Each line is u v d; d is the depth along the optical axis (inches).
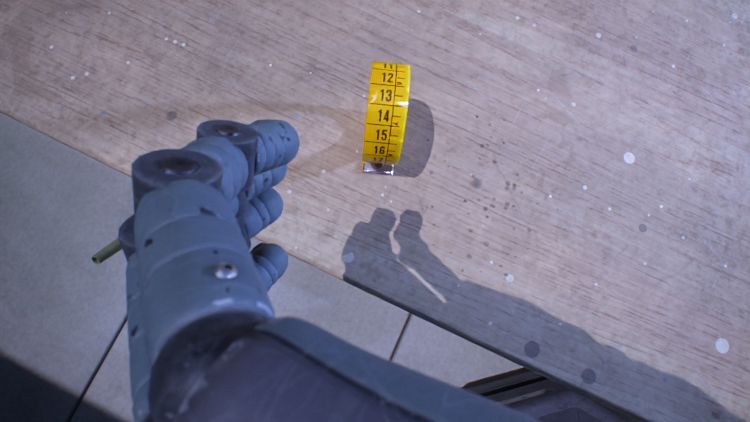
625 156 10.16
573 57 10.70
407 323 42.05
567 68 10.61
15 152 43.10
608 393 8.87
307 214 9.36
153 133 9.57
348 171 9.65
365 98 10.08
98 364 39.13
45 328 39.43
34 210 41.88
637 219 9.81
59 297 40.15
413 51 10.45
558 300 9.26
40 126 9.46
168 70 9.95
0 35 9.90
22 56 9.81
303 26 10.43
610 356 9.05
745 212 10.02
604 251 9.58
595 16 11.03
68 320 39.73
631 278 9.48
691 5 11.33
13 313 39.54
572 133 10.21
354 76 10.20
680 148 10.30
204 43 10.16
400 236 9.38
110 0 10.28
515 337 9.03
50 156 43.23
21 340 39.04
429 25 10.65
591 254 9.55
